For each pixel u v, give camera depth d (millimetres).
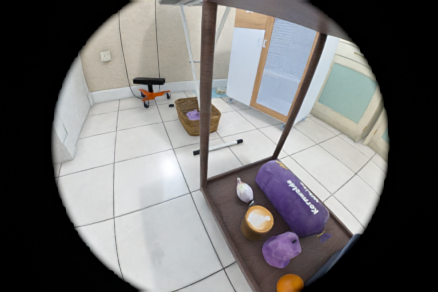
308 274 375
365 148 1173
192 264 485
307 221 417
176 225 590
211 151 967
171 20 1270
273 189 530
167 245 526
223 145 989
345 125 1256
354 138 1244
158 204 654
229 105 1556
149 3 1087
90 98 1279
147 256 485
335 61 1181
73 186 651
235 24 1123
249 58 1170
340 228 493
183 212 638
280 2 168
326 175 883
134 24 1150
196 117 1253
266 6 214
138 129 1084
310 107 1306
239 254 407
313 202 449
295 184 502
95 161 801
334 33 309
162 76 1566
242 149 1011
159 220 598
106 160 818
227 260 506
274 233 482
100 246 473
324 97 1380
